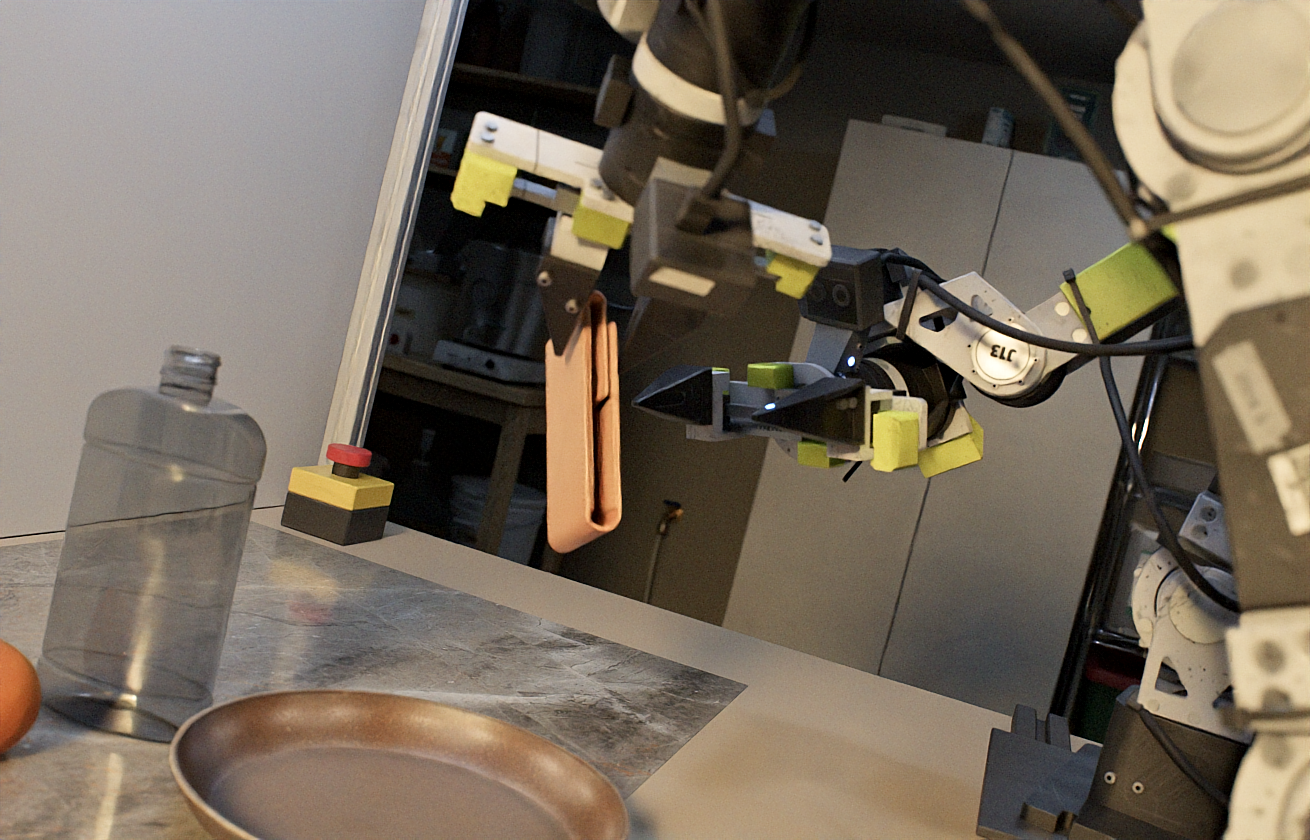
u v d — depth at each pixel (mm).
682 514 3907
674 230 448
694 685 904
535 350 3491
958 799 790
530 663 859
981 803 650
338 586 931
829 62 3795
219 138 947
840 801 735
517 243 4099
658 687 877
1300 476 301
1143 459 3502
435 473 4175
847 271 684
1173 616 651
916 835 708
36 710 525
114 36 819
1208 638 643
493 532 3440
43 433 848
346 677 737
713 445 3885
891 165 3270
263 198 1018
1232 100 313
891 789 779
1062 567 3122
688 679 916
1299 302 306
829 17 3582
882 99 3744
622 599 1126
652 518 3941
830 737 859
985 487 3183
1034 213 3158
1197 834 639
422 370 3457
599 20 4026
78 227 832
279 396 1112
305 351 1133
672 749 754
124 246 879
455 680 783
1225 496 312
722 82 409
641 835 616
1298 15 306
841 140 3780
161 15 855
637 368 3965
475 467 4131
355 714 630
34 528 862
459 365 3447
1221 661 641
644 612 1097
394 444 4225
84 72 802
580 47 4045
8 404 812
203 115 923
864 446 641
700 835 634
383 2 1109
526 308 3446
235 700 580
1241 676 300
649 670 915
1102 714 3122
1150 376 3460
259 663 722
